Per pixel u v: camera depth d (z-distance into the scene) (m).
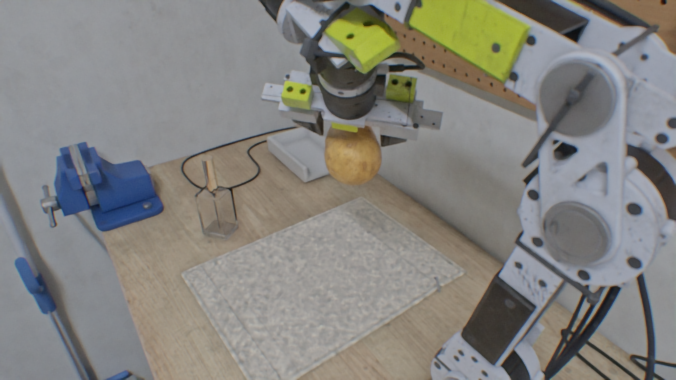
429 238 0.893
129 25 0.993
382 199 1.004
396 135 0.546
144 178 0.970
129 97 1.058
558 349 0.457
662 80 0.284
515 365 0.436
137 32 1.008
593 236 0.283
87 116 1.028
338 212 0.962
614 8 0.301
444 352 0.439
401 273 0.811
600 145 0.263
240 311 0.746
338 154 0.581
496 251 0.846
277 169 1.116
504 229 0.812
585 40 0.308
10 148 0.974
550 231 0.304
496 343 0.387
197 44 1.087
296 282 0.798
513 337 0.372
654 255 0.276
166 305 0.766
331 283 0.795
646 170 0.280
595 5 0.312
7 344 1.159
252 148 1.206
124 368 1.387
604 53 0.252
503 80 0.294
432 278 0.799
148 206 0.964
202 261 0.853
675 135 0.239
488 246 0.860
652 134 0.247
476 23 0.292
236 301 0.764
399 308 0.745
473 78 0.737
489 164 0.796
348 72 0.426
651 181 0.276
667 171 0.289
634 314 0.647
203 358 0.679
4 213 0.963
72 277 1.175
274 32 1.174
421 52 0.819
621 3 0.518
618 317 0.671
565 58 0.258
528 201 0.319
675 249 0.573
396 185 1.053
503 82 0.295
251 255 0.858
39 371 1.240
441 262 0.831
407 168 0.998
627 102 0.249
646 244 0.271
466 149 0.832
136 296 0.783
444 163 0.893
